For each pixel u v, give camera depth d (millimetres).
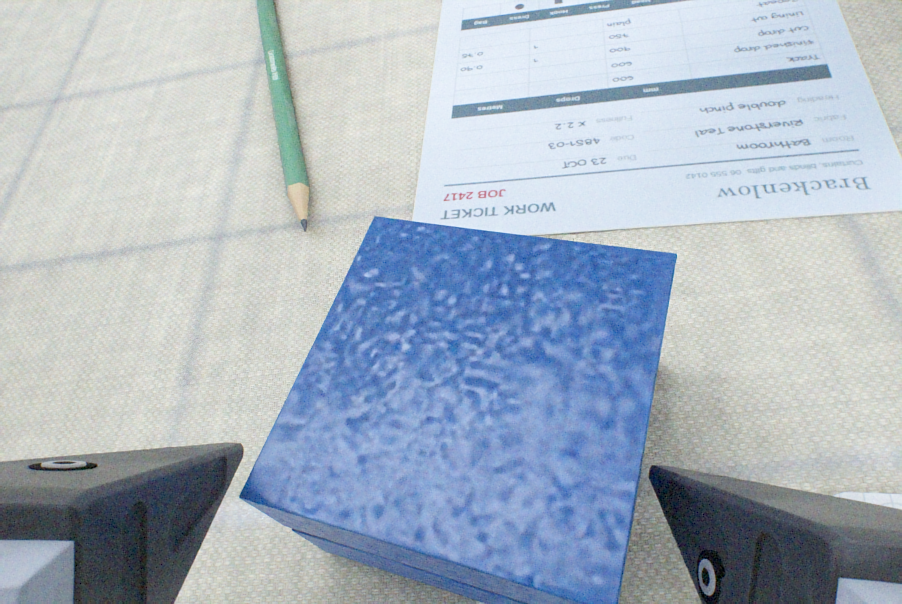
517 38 253
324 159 238
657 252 131
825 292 170
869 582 70
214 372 194
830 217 182
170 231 232
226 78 278
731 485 105
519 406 118
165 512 91
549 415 116
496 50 252
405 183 223
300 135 248
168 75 288
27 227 248
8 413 200
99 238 237
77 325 215
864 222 179
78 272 229
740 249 182
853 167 189
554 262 135
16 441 194
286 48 282
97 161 263
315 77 266
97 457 96
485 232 143
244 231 225
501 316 130
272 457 122
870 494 139
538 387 120
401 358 129
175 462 96
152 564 87
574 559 102
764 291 173
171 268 221
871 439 148
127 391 196
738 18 235
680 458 153
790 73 214
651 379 116
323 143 243
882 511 88
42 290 228
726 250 183
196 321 206
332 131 245
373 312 137
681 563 141
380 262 144
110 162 261
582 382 119
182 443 182
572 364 121
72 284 226
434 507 111
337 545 137
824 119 201
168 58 296
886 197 181
